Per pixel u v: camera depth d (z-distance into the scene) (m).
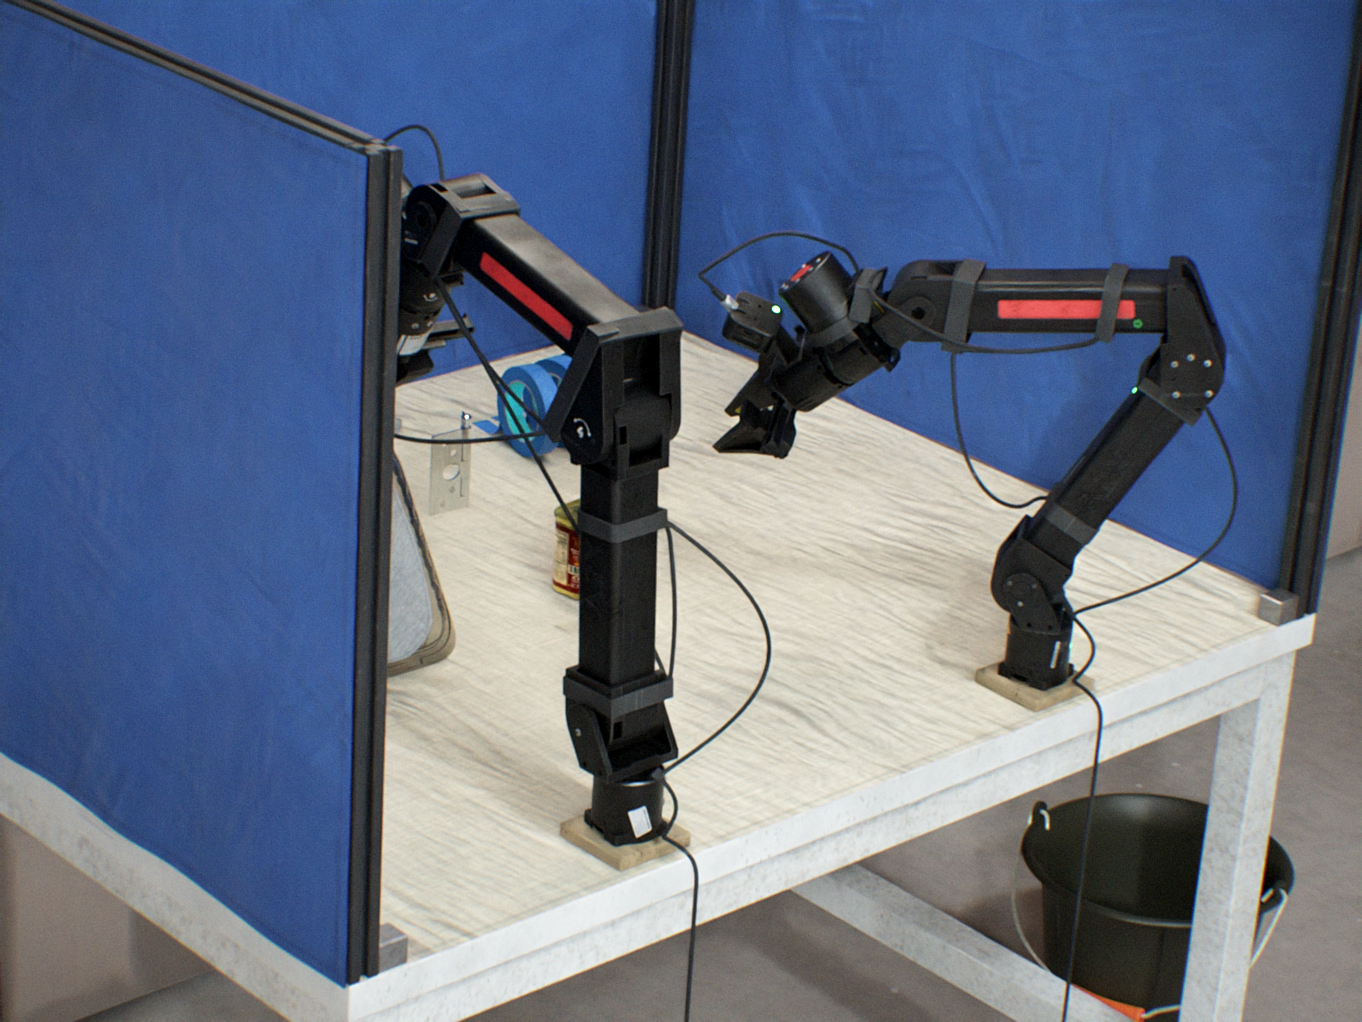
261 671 2.795
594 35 4.020
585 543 2.964
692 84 4.106
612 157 4.104
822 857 3.189
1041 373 3.797
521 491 3.748
